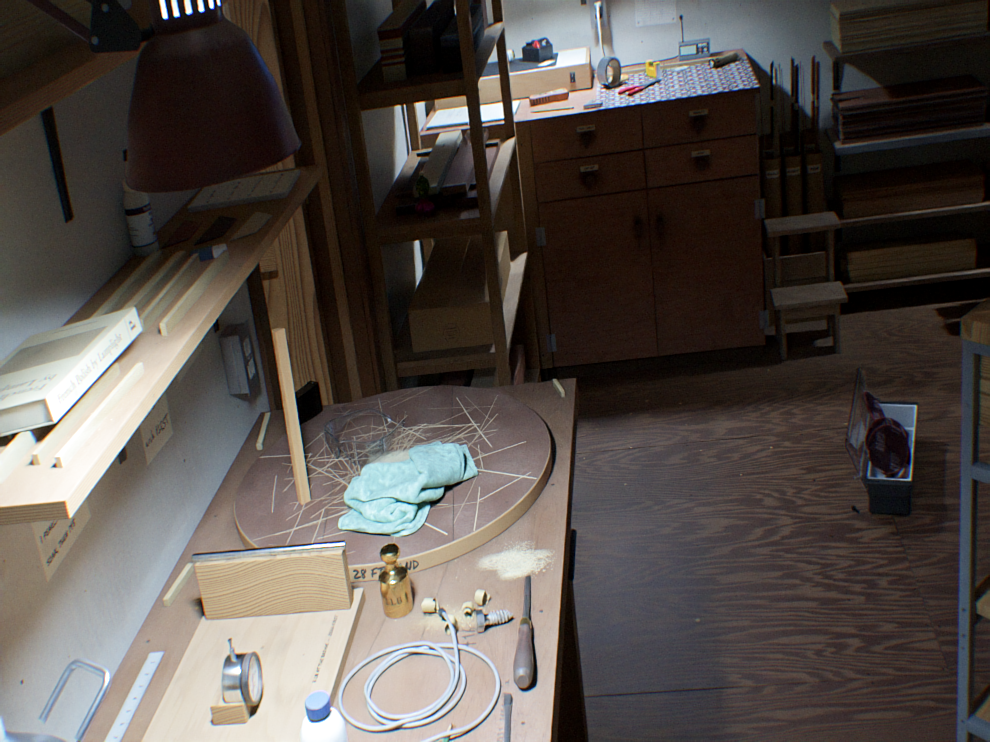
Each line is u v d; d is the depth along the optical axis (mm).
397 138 4172
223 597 1821
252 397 2514
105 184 1901
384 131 3971
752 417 4258
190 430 2173
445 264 4048
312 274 3457
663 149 4372
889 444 3630
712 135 4335
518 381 4280
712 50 4869
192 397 2193
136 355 1573
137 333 1560
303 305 3493
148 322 1658
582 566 3624
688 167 4383
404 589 1789
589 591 3507
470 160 3836
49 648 1635
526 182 4471
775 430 4152
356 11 3691
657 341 4614
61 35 1493
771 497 3787
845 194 4742
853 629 3168
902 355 4487
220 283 1776
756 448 4066
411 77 3552
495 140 4173
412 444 2234
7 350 1581
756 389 4439
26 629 1581
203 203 2159
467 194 3657
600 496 3959
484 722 1565
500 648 1695
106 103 1924
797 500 3748
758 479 3892
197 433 2205
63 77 1301
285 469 2223
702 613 3331
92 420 1379
